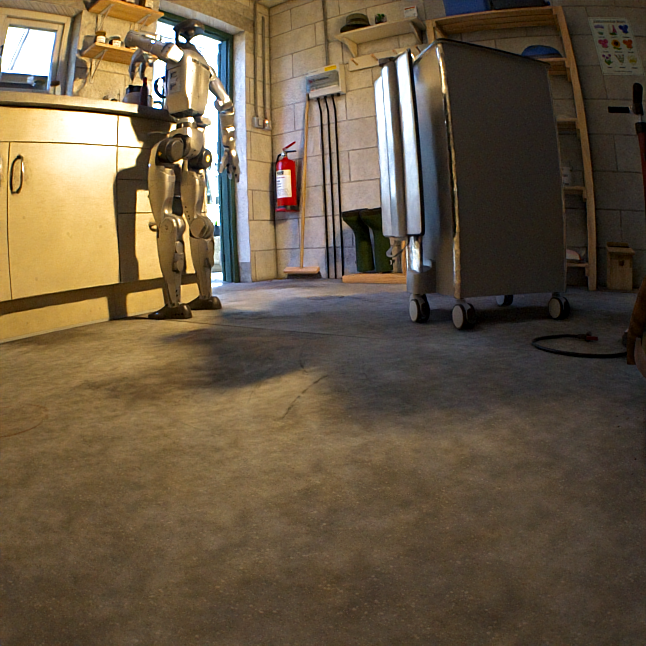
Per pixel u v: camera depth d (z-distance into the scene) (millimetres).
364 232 2865
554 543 319
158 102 2162
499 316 1451
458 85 1164
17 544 320
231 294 2519
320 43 2972
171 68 1596
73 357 1111
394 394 762
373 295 2171
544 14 1928
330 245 3223
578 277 2315
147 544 357
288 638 251
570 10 1949
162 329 1496
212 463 531
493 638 228
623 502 349
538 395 691
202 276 1918
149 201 1824
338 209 3139
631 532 299
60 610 248
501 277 1275
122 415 692
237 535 381
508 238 1262
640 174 1979
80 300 1641
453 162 1193
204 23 2757
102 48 1884
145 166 1783
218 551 355
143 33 1502
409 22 2411
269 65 3253
